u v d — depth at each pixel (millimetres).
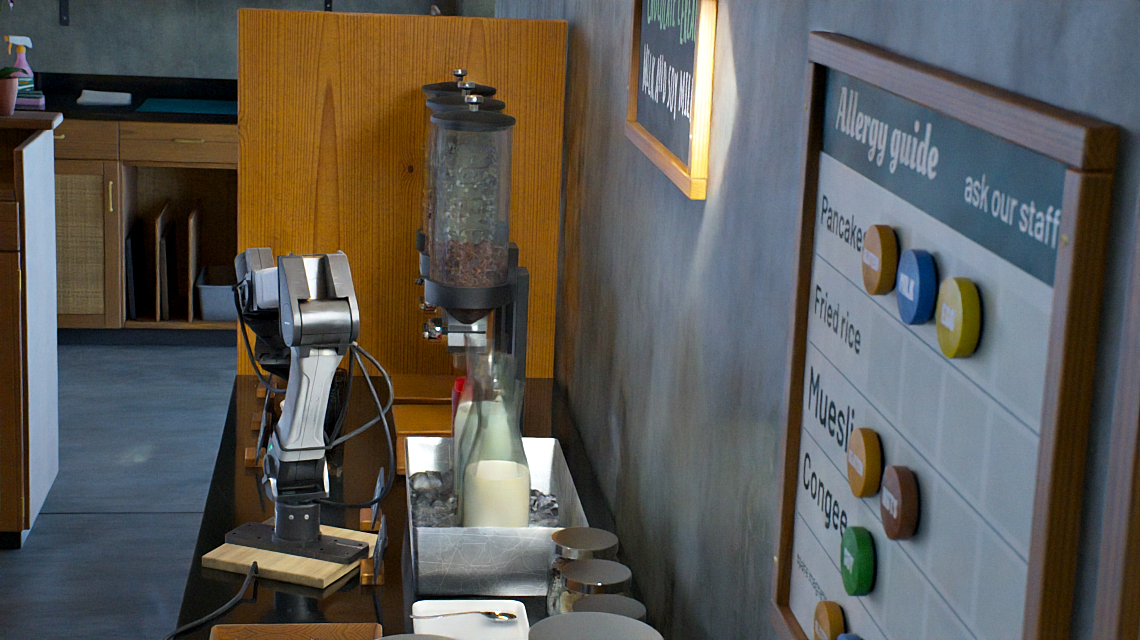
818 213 1683
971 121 1243
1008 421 1199
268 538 2729
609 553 2465
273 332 2862
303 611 2536
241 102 3639
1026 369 1170
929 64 1401
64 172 7122
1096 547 1083
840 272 1605
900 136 1440
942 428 1329
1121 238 1054
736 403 2060
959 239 1299
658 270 2587
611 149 3068
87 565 5075
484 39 3660
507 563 2599
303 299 2556
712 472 2187
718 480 2152
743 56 2056
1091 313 1077
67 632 4640
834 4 1677
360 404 3518
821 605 1588
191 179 7680
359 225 3713
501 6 5340
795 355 1722
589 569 2381
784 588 1770
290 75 3637
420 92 3669
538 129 3708
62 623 4692
